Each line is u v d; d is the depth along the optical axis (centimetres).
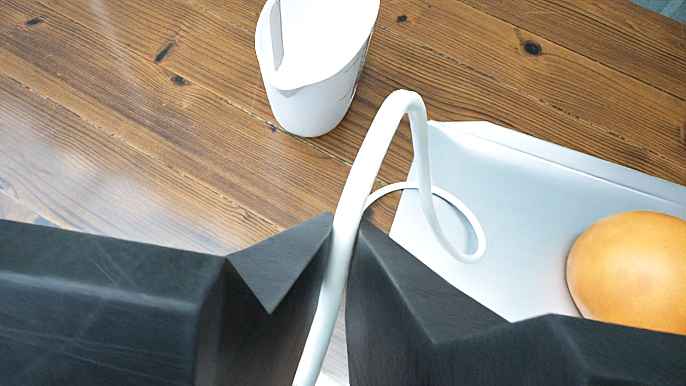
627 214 34.9
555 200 40.1
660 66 47.9
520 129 43.2
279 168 39.7
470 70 45.8
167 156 39.4
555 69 46.7
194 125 40.9
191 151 39.8
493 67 46.2
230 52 44.7
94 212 36.8
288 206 38.2
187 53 44.2
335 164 40.2
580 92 45.6
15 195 36.9
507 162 41.4
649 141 43.7
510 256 37.6
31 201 36.8
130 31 44.9
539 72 46.4
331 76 32.2
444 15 48.8
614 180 41.0
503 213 39.2
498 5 50.0
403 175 40.2
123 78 42.5
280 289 6.0
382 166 40.5
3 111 40.1
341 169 40.0
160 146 39.7
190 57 44.1
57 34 44.1
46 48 43.3
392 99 11.1
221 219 37.3
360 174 9.9
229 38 45.4
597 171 40.7
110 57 43.4
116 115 40.8
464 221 38.6
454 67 45.9
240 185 38.7
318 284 9.1
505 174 40.8
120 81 42.3
